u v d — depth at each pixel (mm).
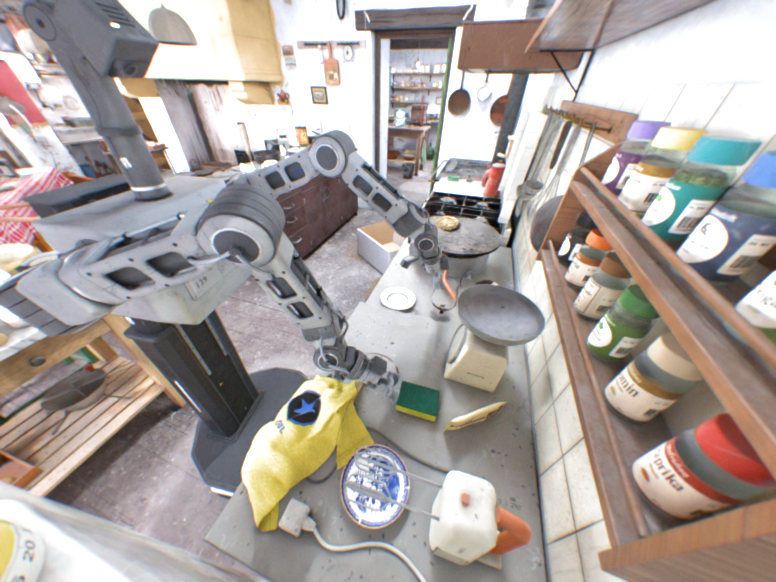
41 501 246
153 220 523
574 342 379
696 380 237
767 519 131
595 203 406
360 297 2335
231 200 334
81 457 1125
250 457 562
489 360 632
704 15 395
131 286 411
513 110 2311
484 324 655
